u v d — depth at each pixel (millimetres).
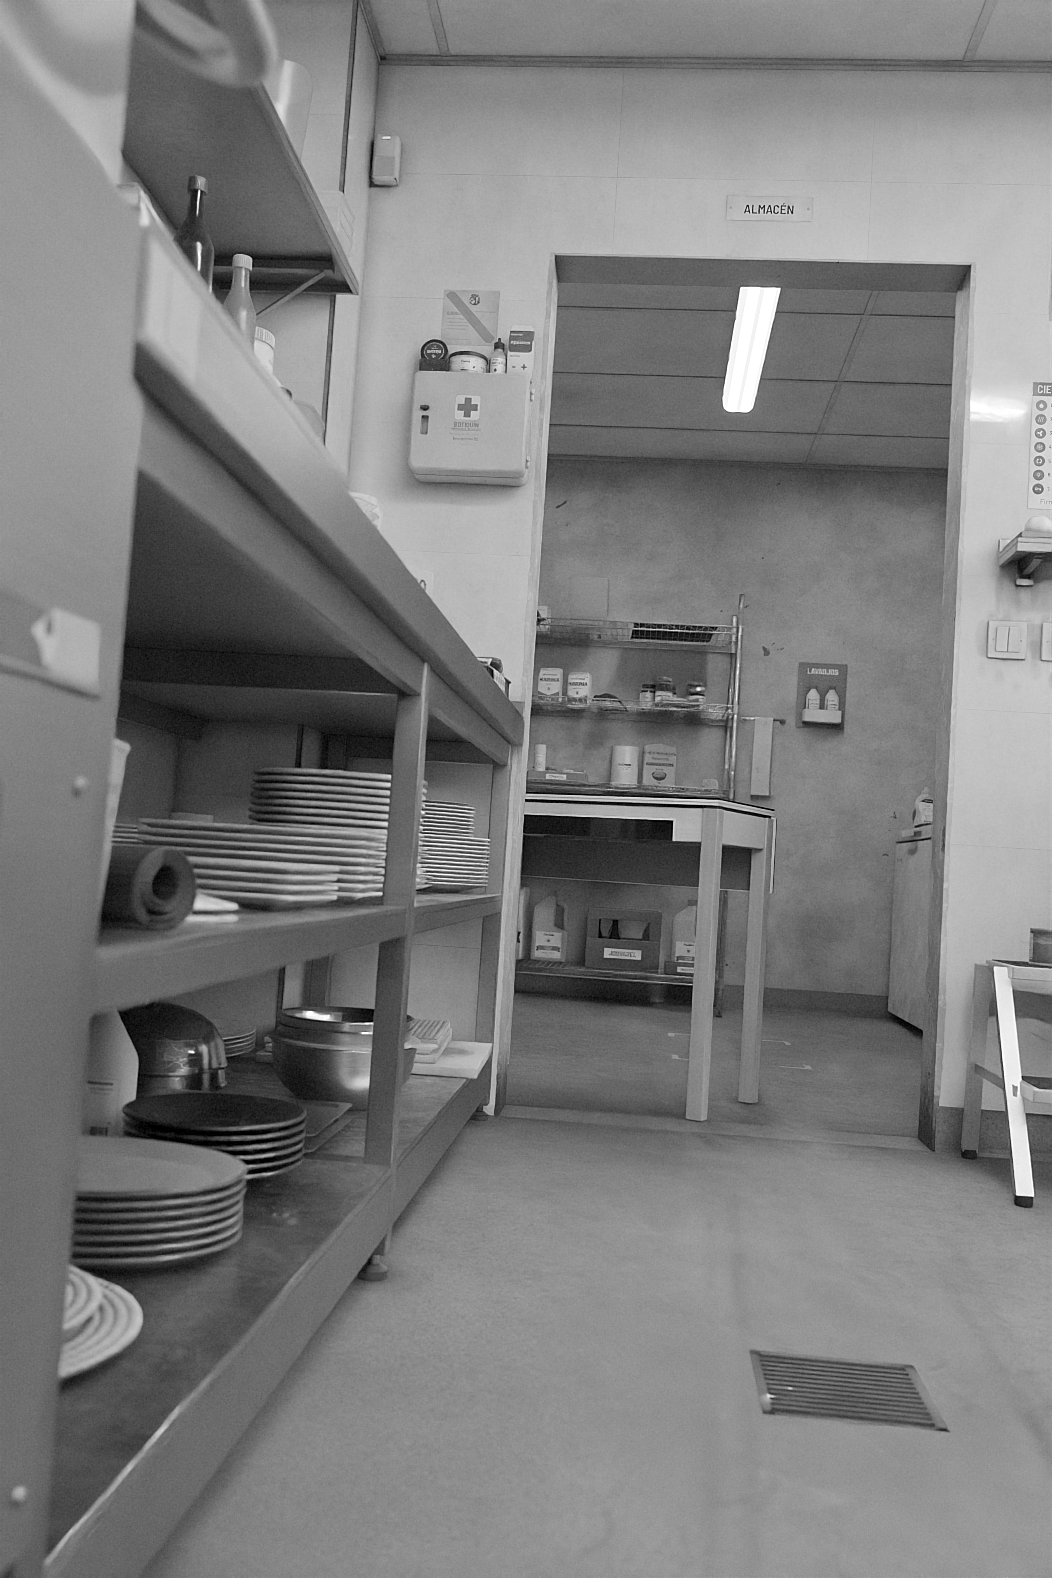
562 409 5707
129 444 798
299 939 1275
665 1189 2470
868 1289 1933
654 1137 2954
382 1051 1842
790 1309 1819
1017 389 3098
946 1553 1173
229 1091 2311
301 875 1494
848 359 4960
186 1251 1350
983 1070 2856
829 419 5618
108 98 709
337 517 1224
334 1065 2147
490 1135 2860
